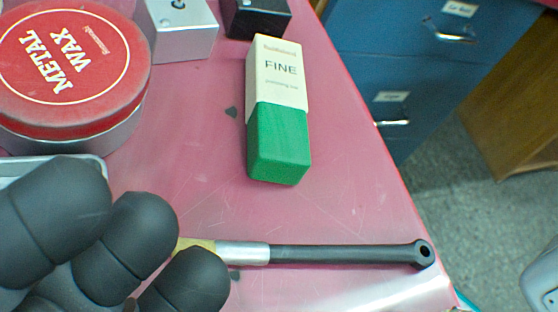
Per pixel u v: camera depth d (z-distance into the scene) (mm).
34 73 186
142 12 256
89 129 187
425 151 1565
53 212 66
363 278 230
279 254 210
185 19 252
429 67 718
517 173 1717
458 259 1338
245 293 203
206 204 222
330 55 328
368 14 561
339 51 616
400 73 707
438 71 738
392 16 578
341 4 530
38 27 201
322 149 271
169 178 223
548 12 1334
